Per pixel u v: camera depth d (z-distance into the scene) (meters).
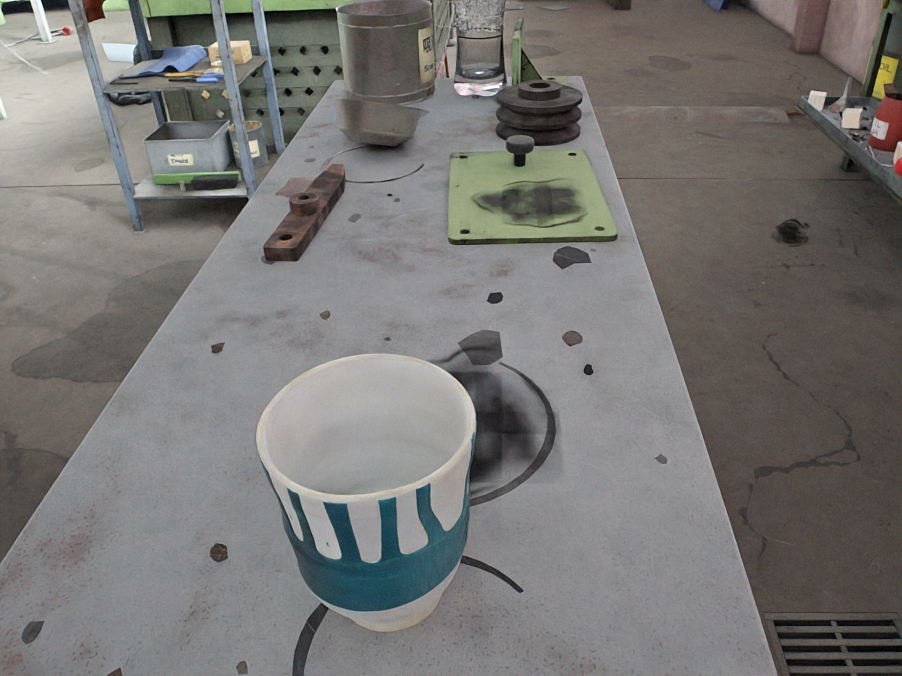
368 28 0.850
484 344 0.469
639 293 0.516
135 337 1.819
